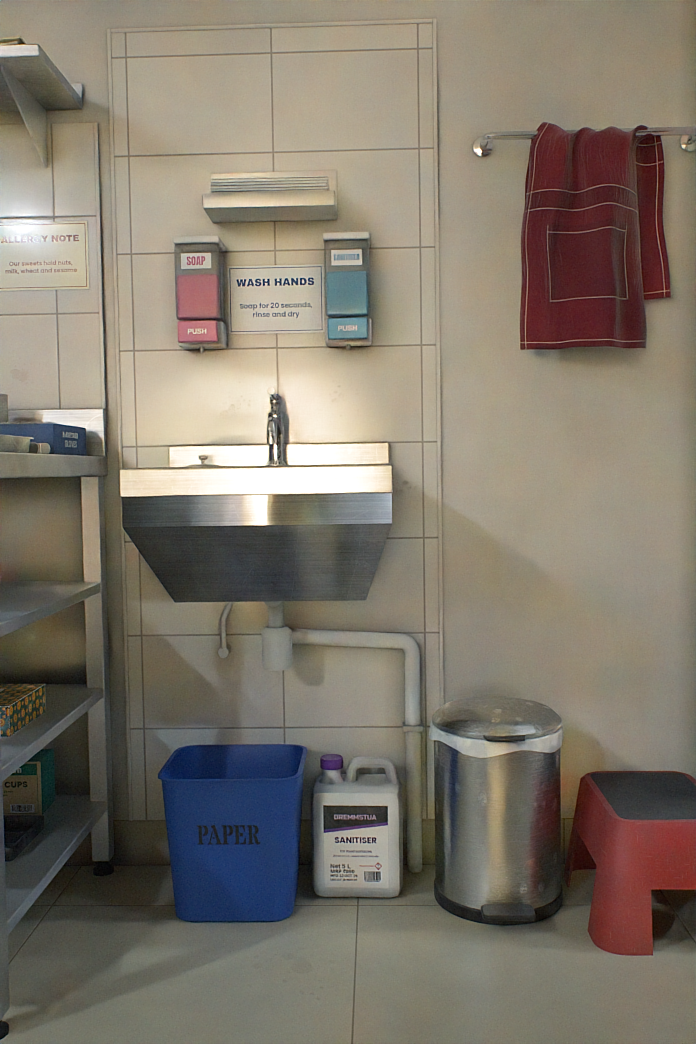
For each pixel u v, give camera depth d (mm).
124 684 2043
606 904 1678
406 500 1999
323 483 1602
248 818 1767
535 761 1763
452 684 2021
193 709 2036
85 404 2010
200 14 1968
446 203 1971
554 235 1890
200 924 1789
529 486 1995
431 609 2009
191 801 1766
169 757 1901
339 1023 1462
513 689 2018
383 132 1963
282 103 1966
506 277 1975
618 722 2015
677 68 1944
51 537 2032
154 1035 1439
